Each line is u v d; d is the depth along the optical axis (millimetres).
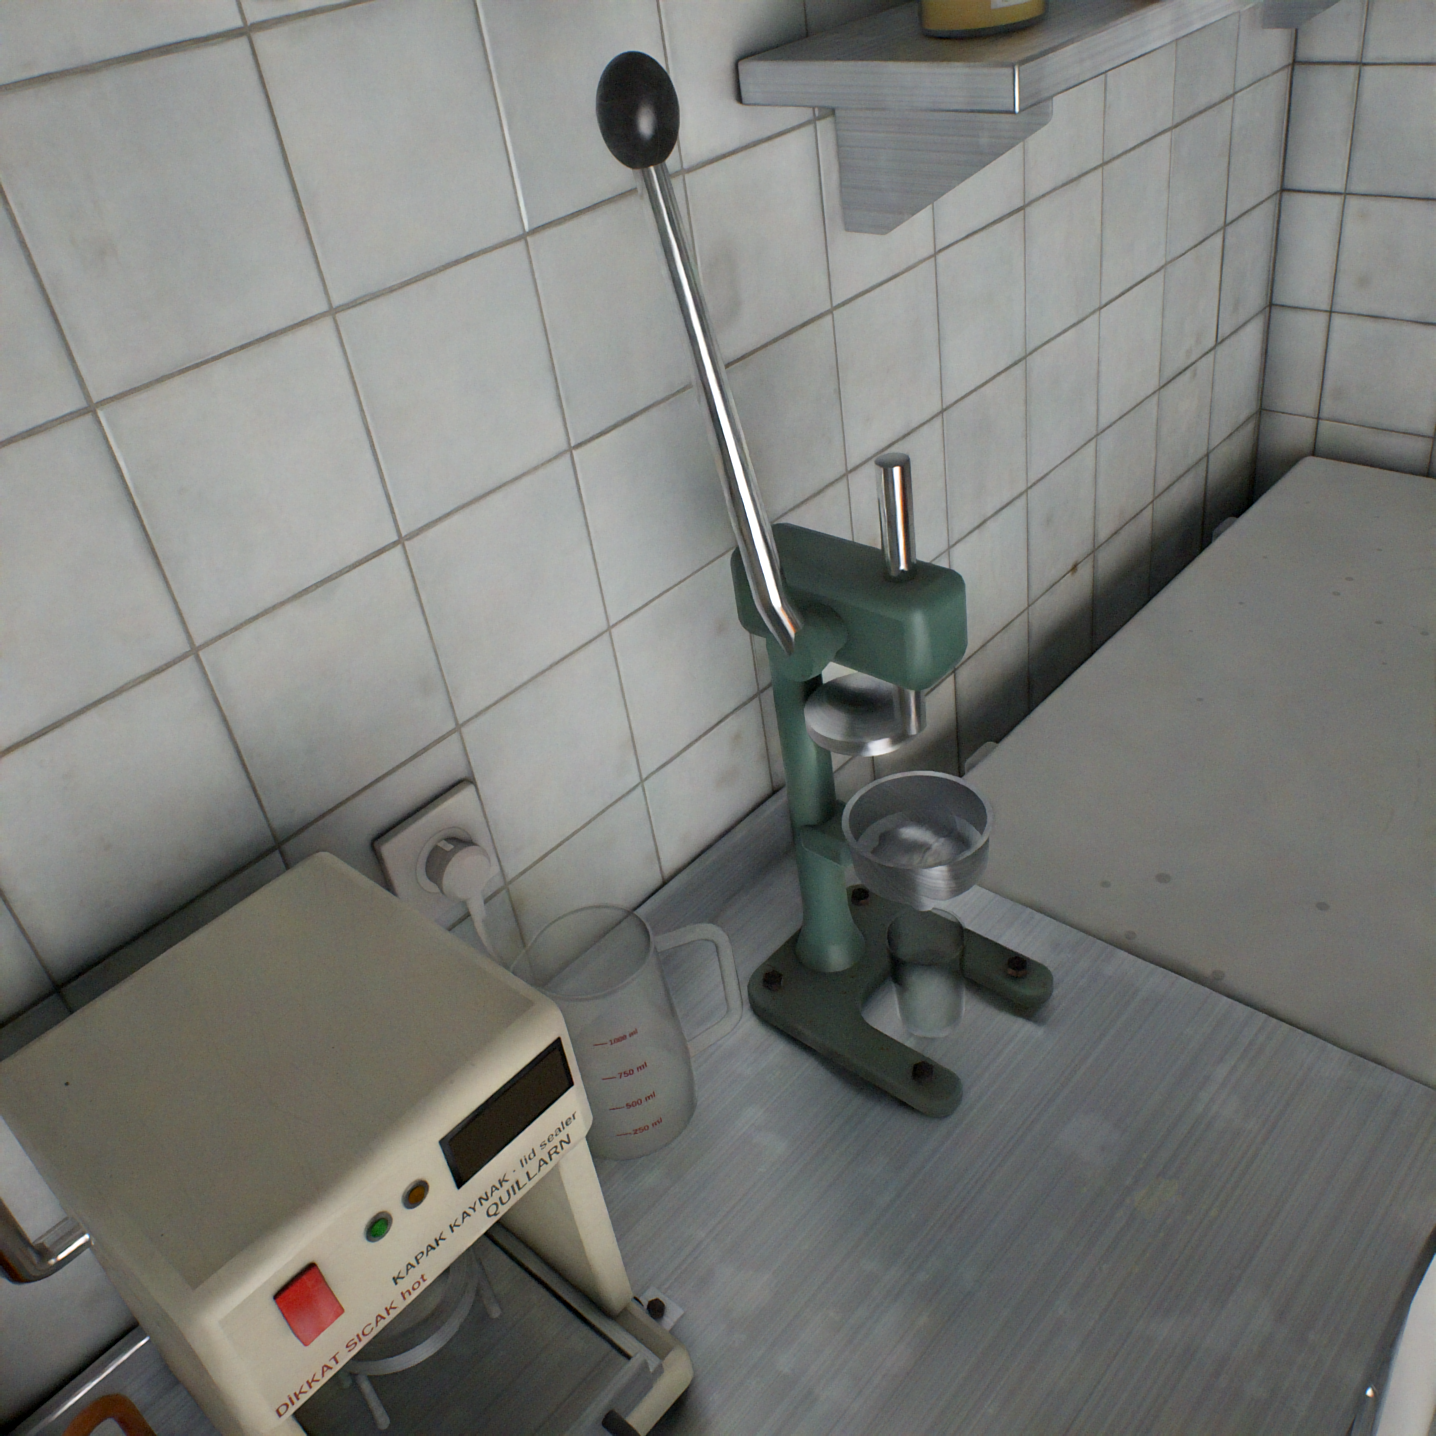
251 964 739
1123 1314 857
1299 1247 878
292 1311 598
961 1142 980
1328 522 1675
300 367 771
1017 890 1216
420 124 782
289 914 770
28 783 724
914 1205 942
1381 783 1266
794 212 1043
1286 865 1194
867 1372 849
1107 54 874
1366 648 1446
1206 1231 896
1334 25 1577
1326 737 1333
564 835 1057
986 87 824
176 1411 890
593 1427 761
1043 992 1066
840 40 954
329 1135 633
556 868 1063
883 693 927
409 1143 632
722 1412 840
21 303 651
